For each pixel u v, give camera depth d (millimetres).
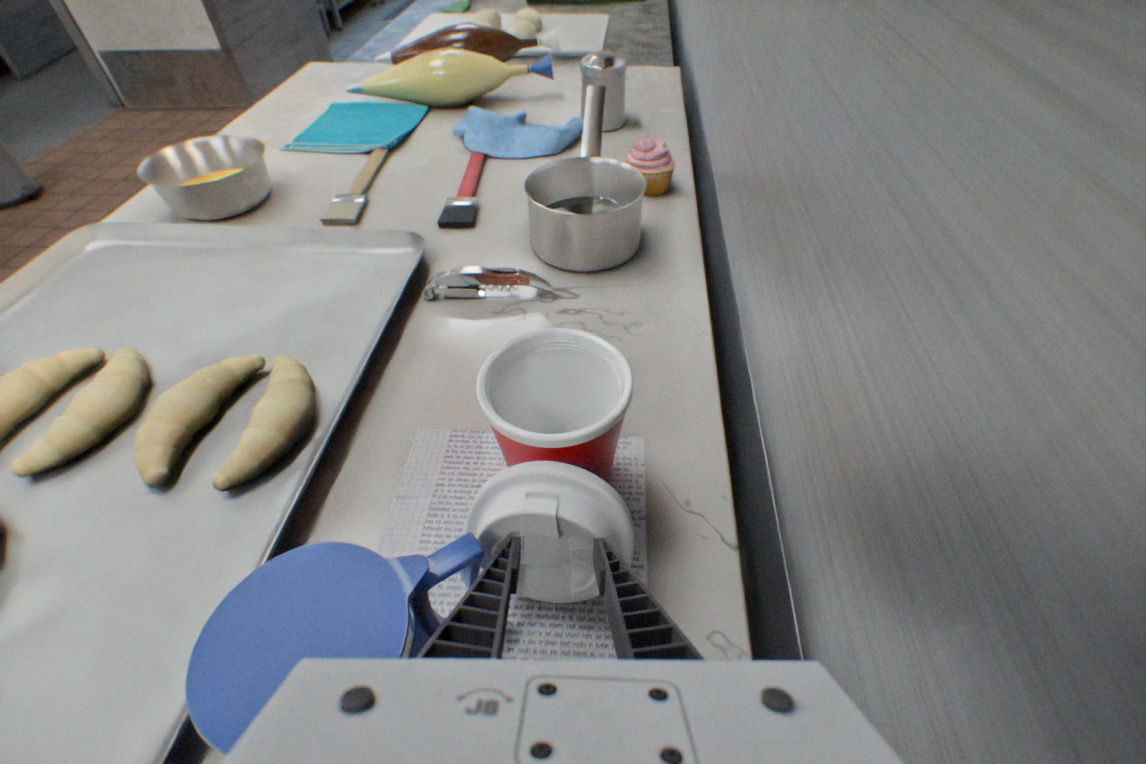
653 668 115
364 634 226
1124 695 111
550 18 1335
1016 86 151
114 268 587
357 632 226
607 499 293
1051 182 136
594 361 355
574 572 310
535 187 590
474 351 494
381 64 1058
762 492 389
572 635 323
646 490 391
